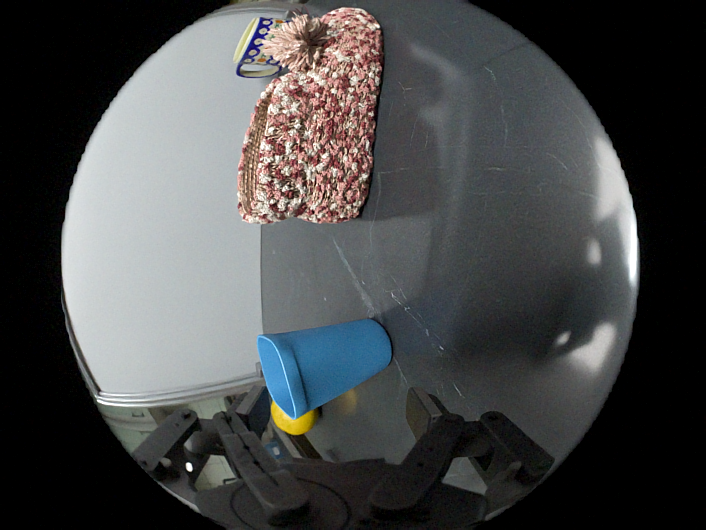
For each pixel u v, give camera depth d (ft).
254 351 1.830
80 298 0.846
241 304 1.646
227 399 3.907
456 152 0.495
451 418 0.295
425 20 0.425
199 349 1.551
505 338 0.455
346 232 0.850
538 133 0.332
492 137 0.418
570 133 0.270
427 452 0.211
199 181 1.224
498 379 0.466
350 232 0.833
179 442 0.200
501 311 0.461
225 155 1.257
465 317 0.535
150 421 2.737
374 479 0.193
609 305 0.252
